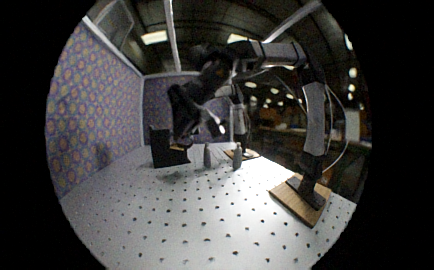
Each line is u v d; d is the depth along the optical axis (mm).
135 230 101
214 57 180
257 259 53
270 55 145
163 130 465
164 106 941
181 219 181
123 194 205
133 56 2464
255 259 55
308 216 80
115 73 386
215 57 178
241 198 258
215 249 99
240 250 87
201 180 381
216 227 160
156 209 197
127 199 192
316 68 96
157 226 140
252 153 648
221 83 192
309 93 149
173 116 211
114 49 267
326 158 1219
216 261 69
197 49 177
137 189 260
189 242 115
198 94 193
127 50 1931
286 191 214
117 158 470
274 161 1681
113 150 436
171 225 155
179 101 191
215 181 372
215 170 469
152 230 123
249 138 2100
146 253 55
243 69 200
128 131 659
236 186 327
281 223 118
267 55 146
